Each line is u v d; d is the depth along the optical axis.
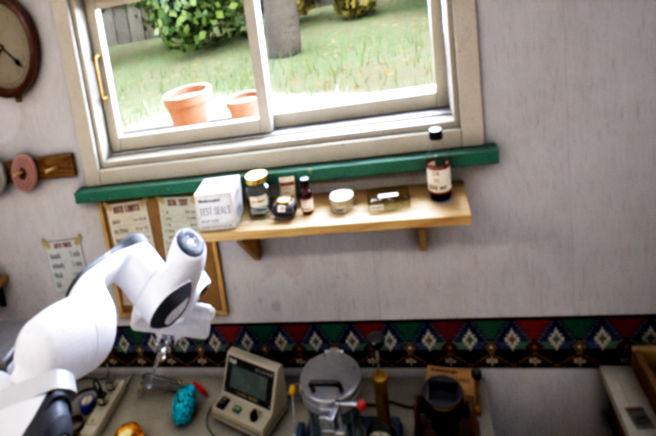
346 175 1.515
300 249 1.646
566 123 1.387
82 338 0.915
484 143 1.448
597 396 1.509
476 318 1.551
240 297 1.732
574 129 1.386
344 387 1.345
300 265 1.657
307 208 1.476
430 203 1.400
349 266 1.617
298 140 1.582
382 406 1.408
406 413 1.522
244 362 1.646
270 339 1.736
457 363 1.593
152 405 1.751
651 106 1.331
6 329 1.692
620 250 1.417
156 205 1.730
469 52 1.400
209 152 1.661
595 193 1.404
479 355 1.571
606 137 1.371
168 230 1.734
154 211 1.736
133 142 1.781
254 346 1.756
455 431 1.320
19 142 1.826
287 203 1.482
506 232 1.481
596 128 1.372
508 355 1.549
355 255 1.605
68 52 1.696
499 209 1.473
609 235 1.416
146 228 1.755
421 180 1.511
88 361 0.929
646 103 1.333
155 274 1.177
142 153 1.761
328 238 1.616
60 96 1.750
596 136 1.376
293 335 1.712
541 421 1.564
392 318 1.616
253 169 1.623
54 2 1.673
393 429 1.326
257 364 1.618
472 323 1.557
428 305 1.579
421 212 1.369
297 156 1.576
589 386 1.509
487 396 1.517
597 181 1.397
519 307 1.514
